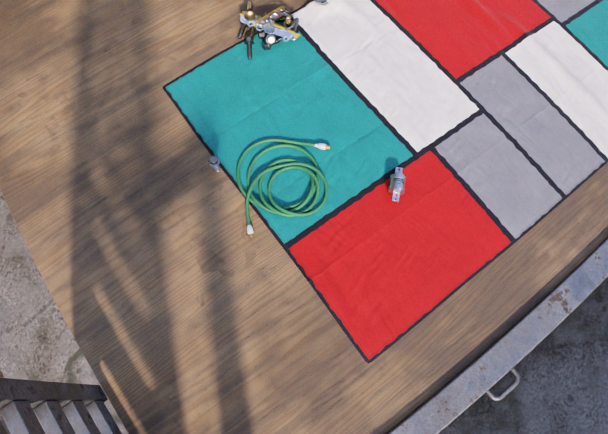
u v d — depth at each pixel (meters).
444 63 0.987
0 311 1.316
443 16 1.033
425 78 0.973
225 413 0.750
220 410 0.751
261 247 0.847
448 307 0.811
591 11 1.053
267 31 0.979
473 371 0.761
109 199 0.878
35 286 1.344
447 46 1.003
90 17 1.035
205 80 0.969
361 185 0.888
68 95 0.960
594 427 1.209
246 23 0.982
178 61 0.987
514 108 0.950
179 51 0.996
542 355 1.281
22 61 0.994
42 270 0.829
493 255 0.842
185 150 0.913
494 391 1.249
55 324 1.306
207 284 0.823
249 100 0.951
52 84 0.970
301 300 0.815
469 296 0.817
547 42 1.014
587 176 0.898
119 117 0.940
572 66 0.992
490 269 0.834
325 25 1.020
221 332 0.795
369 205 0.874
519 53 1.001
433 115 0.942
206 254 0.842
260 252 0.844
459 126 0.933
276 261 0.838
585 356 1.278
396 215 0.868
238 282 0.825
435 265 0.836
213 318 0.803
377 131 0.928
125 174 0.895
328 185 0.888
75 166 0.902
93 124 0.934
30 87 0.968
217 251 0.844
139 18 1.031
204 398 0.757
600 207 0.876
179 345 0.787
